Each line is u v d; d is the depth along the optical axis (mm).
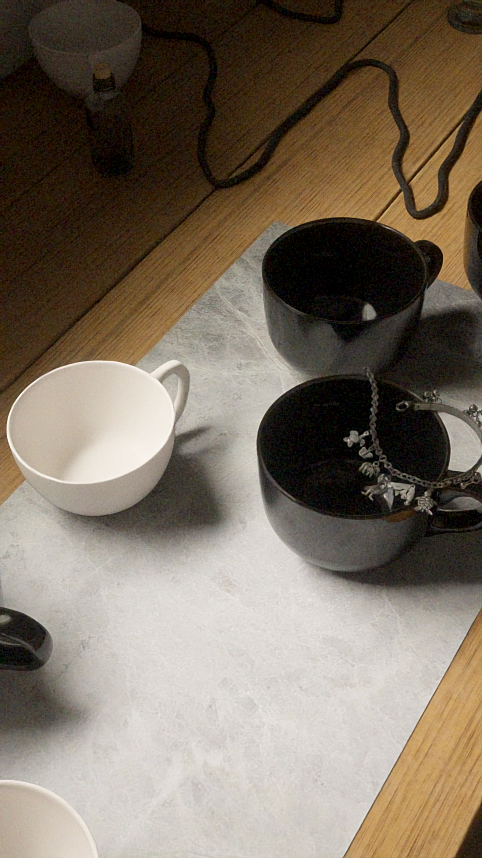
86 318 888
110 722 649
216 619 695
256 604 702
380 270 846
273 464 714
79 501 702
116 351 861
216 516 750
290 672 669
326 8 1228
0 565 725
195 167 1026
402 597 704
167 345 864
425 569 718
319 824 606
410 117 1078
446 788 619
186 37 1182
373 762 629
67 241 955
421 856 594
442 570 717
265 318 818
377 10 1223
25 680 668
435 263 851
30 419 752
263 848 597
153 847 598
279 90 1114
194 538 738
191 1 1243
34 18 1089
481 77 1125
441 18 1208
